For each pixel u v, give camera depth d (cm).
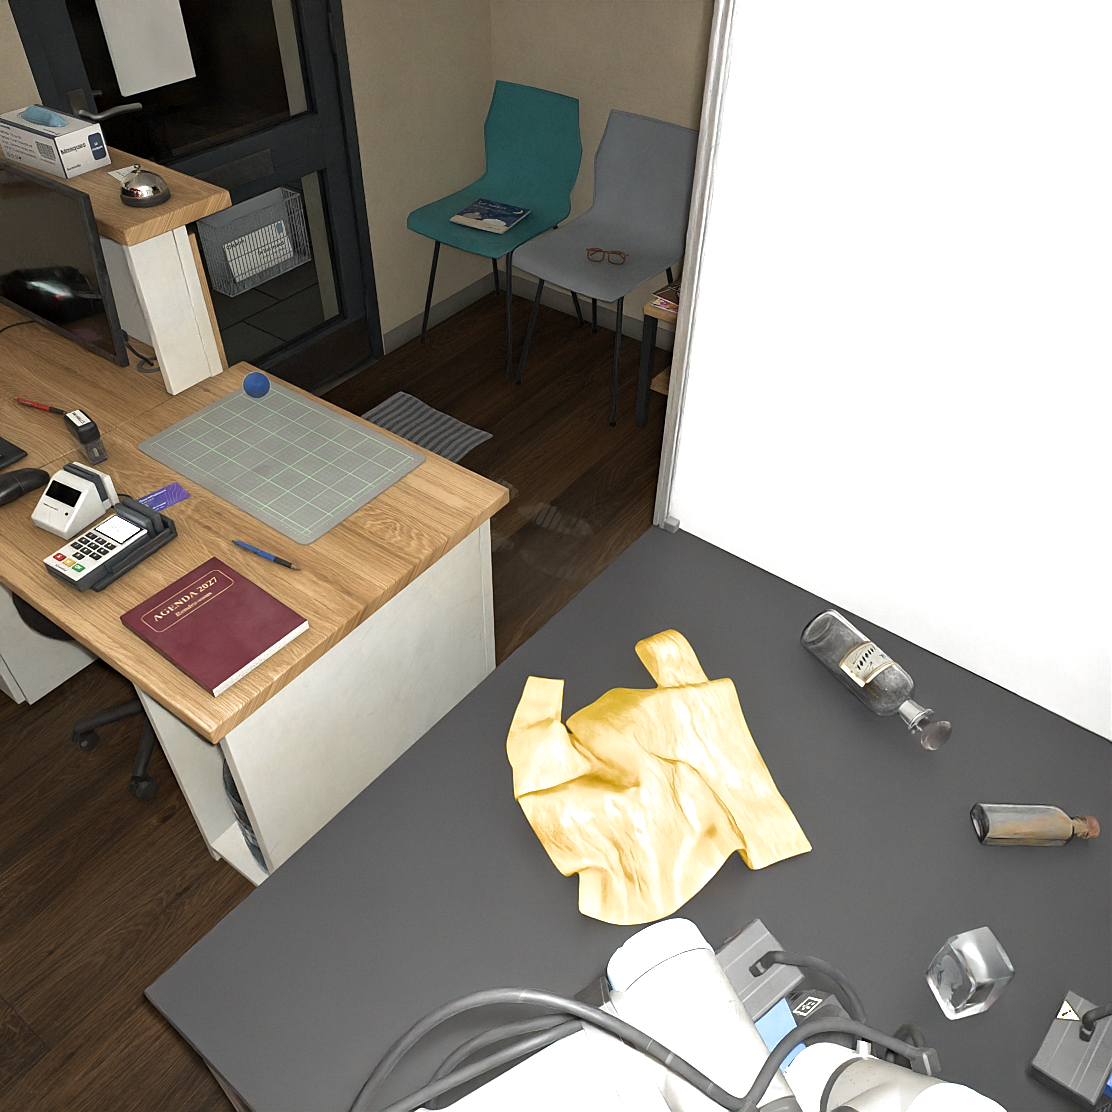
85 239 159.6
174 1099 158.6
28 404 178.7
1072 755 120.6
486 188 329.5
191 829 195.9
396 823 111.9
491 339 345.0
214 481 163.1
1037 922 104.1
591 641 133.8
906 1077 50.2
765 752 120.2
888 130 99.2
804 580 141.2
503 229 305.8
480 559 166.3
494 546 261.9
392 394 317.2
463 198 324.5
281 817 148.2
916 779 117.6
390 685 158.9
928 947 101.8
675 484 147.5
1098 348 97.7
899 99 96.9
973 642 127.8
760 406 129.0
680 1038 50.1
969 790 116.5
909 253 104.8
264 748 136.8
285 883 106.1
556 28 296.9
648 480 284.8
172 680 130.8
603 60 293.3
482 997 46.1
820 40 98.7
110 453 169.0
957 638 129.1
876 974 99.6
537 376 326.9
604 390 321.0
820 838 111.3
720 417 134.5
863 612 137.2
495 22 308.9
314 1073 91.7
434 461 168.7
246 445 171.0
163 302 172.2
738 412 132.0
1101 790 116.8
